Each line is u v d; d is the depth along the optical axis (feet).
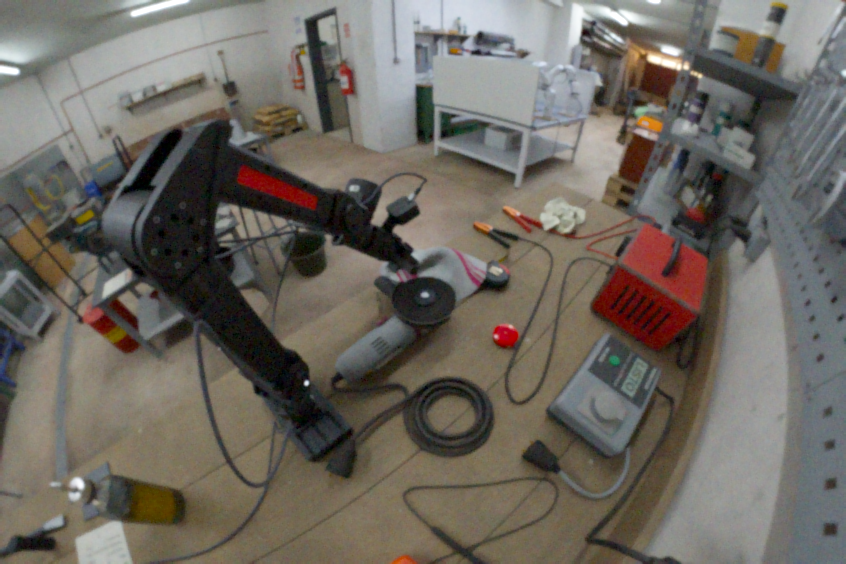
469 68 7.637
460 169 10.373
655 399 1.385
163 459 1.155
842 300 0.379
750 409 0.751
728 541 0.380
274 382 1.029
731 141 2.018
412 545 0.971
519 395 1.519
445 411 1.477
